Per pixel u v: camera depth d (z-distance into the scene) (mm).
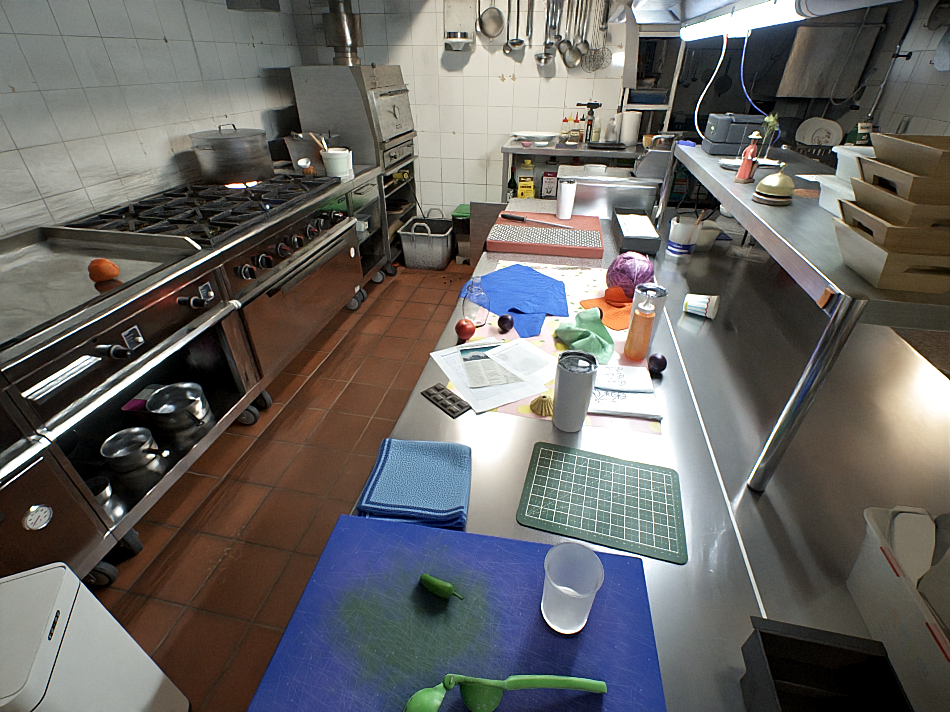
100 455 1754
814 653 582
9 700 687
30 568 1227
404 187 4021
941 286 667
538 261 1869
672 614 681
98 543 1418
